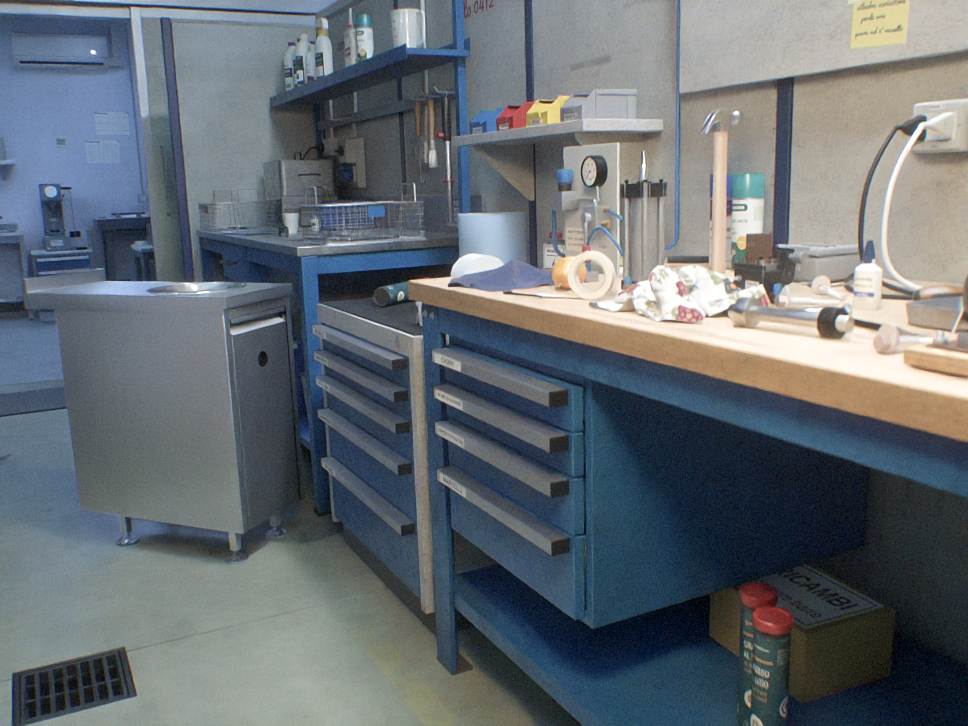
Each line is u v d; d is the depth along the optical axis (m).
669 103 2.177
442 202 3.352
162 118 5.273
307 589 2.442
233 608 2.343
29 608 2.374
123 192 8.553
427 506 2.073
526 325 1.462
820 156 1.789
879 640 1.539
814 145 1.799
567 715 1.825
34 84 8.057
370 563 2.553
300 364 3.497
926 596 1.689
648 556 1.501
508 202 2.949
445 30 3.207
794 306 1.348
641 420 1.445
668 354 1.143
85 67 8.116
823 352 0.995
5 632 2.245
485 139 2.533
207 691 1.954
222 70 4.320
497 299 1.544
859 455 0.918
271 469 2.658
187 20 5.246
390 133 3.782
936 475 0.840
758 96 1.917
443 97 3.061
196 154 4.329
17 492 3.322
